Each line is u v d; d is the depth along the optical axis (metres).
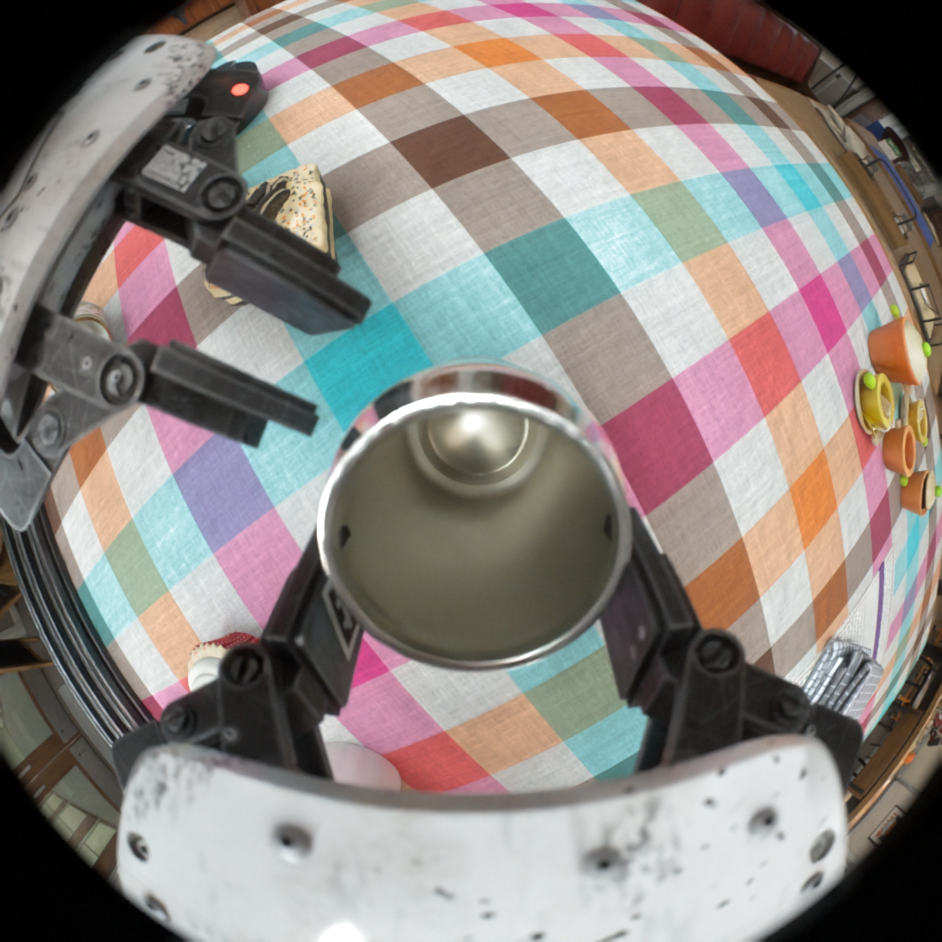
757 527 0.237
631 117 0.212
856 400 0.230
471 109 0.207
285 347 0.215
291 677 0.062
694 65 0.205
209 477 0.217
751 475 0.234
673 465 0.231
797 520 0.240
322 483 0.221
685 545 0.234
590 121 0.212
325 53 0.190
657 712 0.062
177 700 0.052
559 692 0.237
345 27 0.185
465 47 0.199
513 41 0.199
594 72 0.206
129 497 0.214
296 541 0.223
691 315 0.225
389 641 0.075
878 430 0.224
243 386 0.066
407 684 0.232
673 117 0.213
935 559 0.276
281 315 0.090
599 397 0.226
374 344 0.218
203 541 0.220
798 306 0.229
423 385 0.071
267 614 0.225
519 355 0.222
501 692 0.235
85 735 1.016
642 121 0.213
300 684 0.063
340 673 0.079
